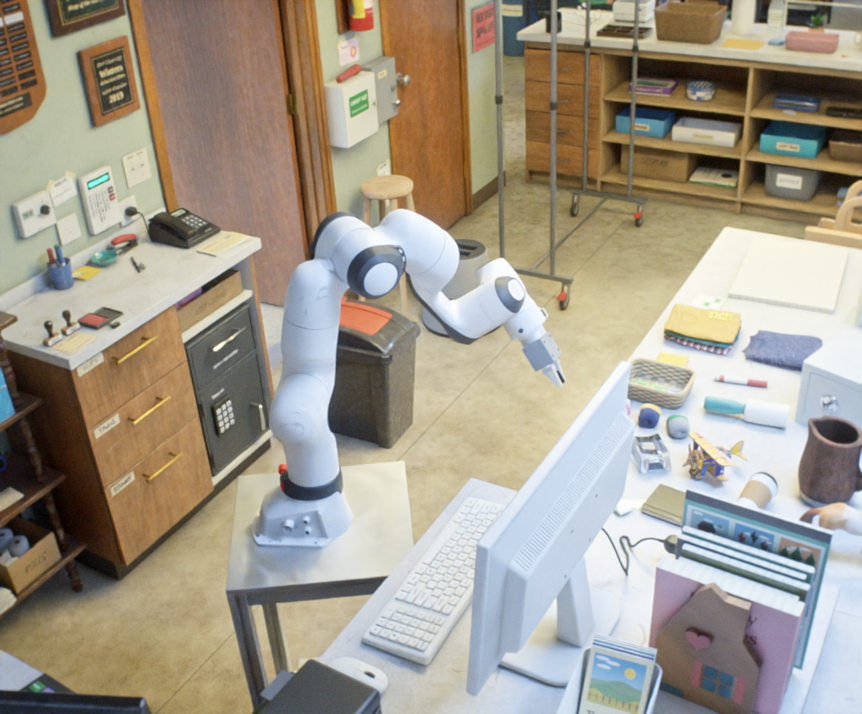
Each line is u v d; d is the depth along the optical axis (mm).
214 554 3376
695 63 5785
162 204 3584
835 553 1987
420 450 3816
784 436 2336
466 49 5255
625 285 4868
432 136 5184
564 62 5570
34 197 3046
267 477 2369
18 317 3009
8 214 3007
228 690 2863
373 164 4750
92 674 2939
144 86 3360
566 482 1562
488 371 4271
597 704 1571
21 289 3092
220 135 4538
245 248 3341
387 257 1837
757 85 5244
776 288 2929
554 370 2242
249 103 4363
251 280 3483
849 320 2779
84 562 3355
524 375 4225
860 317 2736
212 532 3475
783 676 1504
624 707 1554
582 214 5640
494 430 3897
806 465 2081
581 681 1599
